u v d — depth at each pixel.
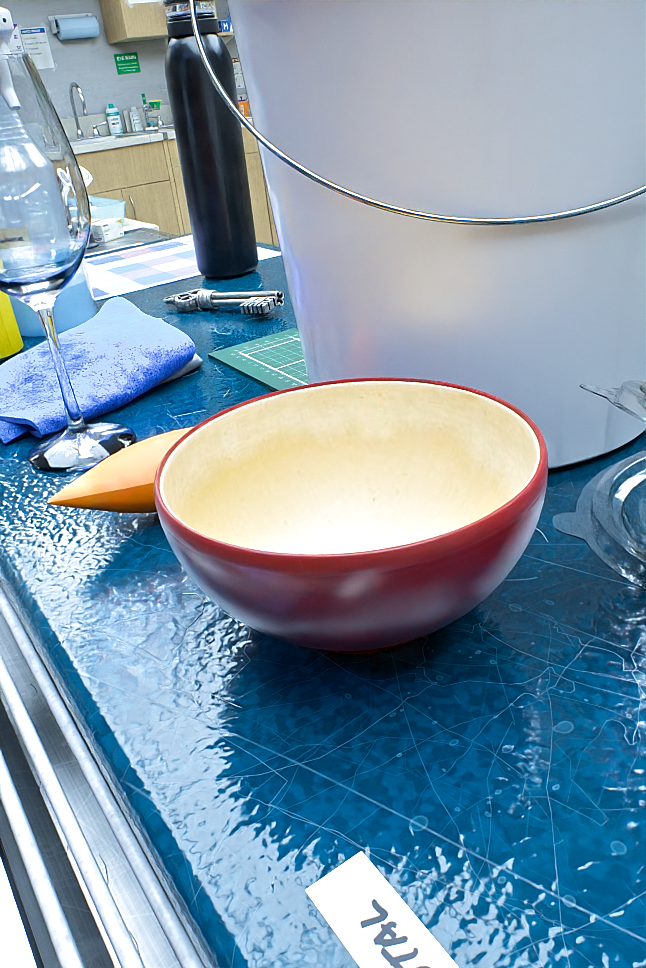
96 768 0.310
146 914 0.393
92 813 0.454
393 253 0.360
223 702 0.290
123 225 1.537
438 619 0.259
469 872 0.219
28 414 0.531
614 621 0.306
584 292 0.360
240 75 5.197
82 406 0.541
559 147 0.324
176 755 0.269
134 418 0.550
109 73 4.749
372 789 0.248
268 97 0.369
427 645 0.305
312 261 0.397
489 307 0.361
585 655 0.291
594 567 0.338
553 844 0.224
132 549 0.394
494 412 0.325
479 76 0.309
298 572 0.236
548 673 0.285
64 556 0.395
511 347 0.371
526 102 0.313
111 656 0.321
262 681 0.298
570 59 0.306
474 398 0.333
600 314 0.370
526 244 0.344
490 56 0.305
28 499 0.456
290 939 0.208
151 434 0.521
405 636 0.263
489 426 0.330
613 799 0.235
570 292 0.359
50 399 0.545
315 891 0.219
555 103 0.314
